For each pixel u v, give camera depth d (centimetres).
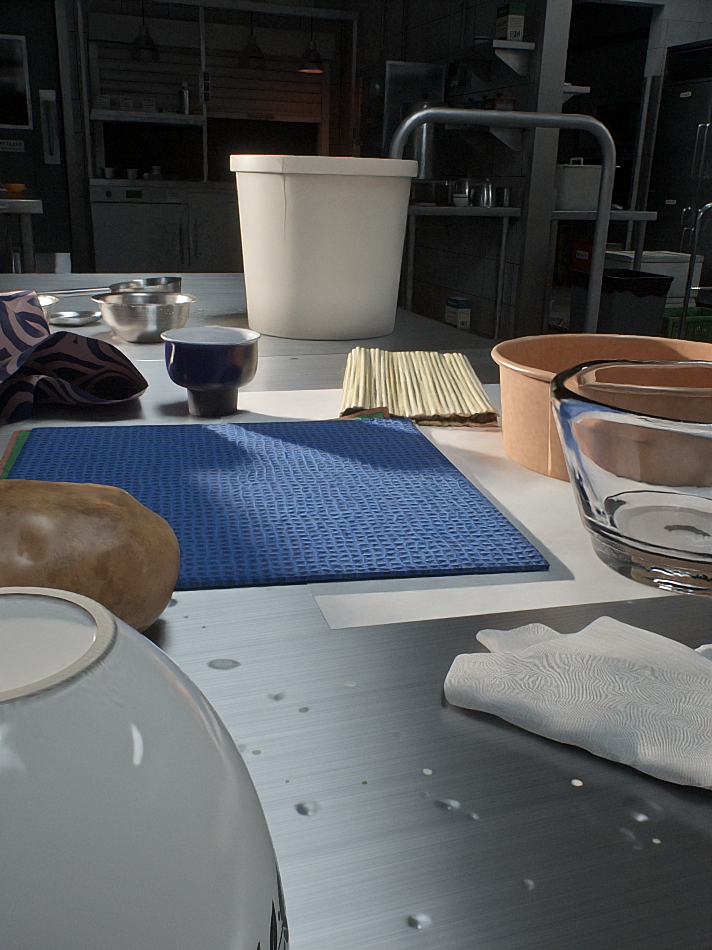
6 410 65.4
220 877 17.3
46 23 587.6
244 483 51.6
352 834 25.0
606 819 25.9
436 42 504.2
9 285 139.1
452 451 60.4
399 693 31.8
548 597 39.5
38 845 15.1
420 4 519.8
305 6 630.6
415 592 39.6
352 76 614.6
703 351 64.2
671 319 465.1
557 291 870.1
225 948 17.2
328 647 34.8
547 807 26.3
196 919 16.6
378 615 37.4
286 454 57.2
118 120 561.9
